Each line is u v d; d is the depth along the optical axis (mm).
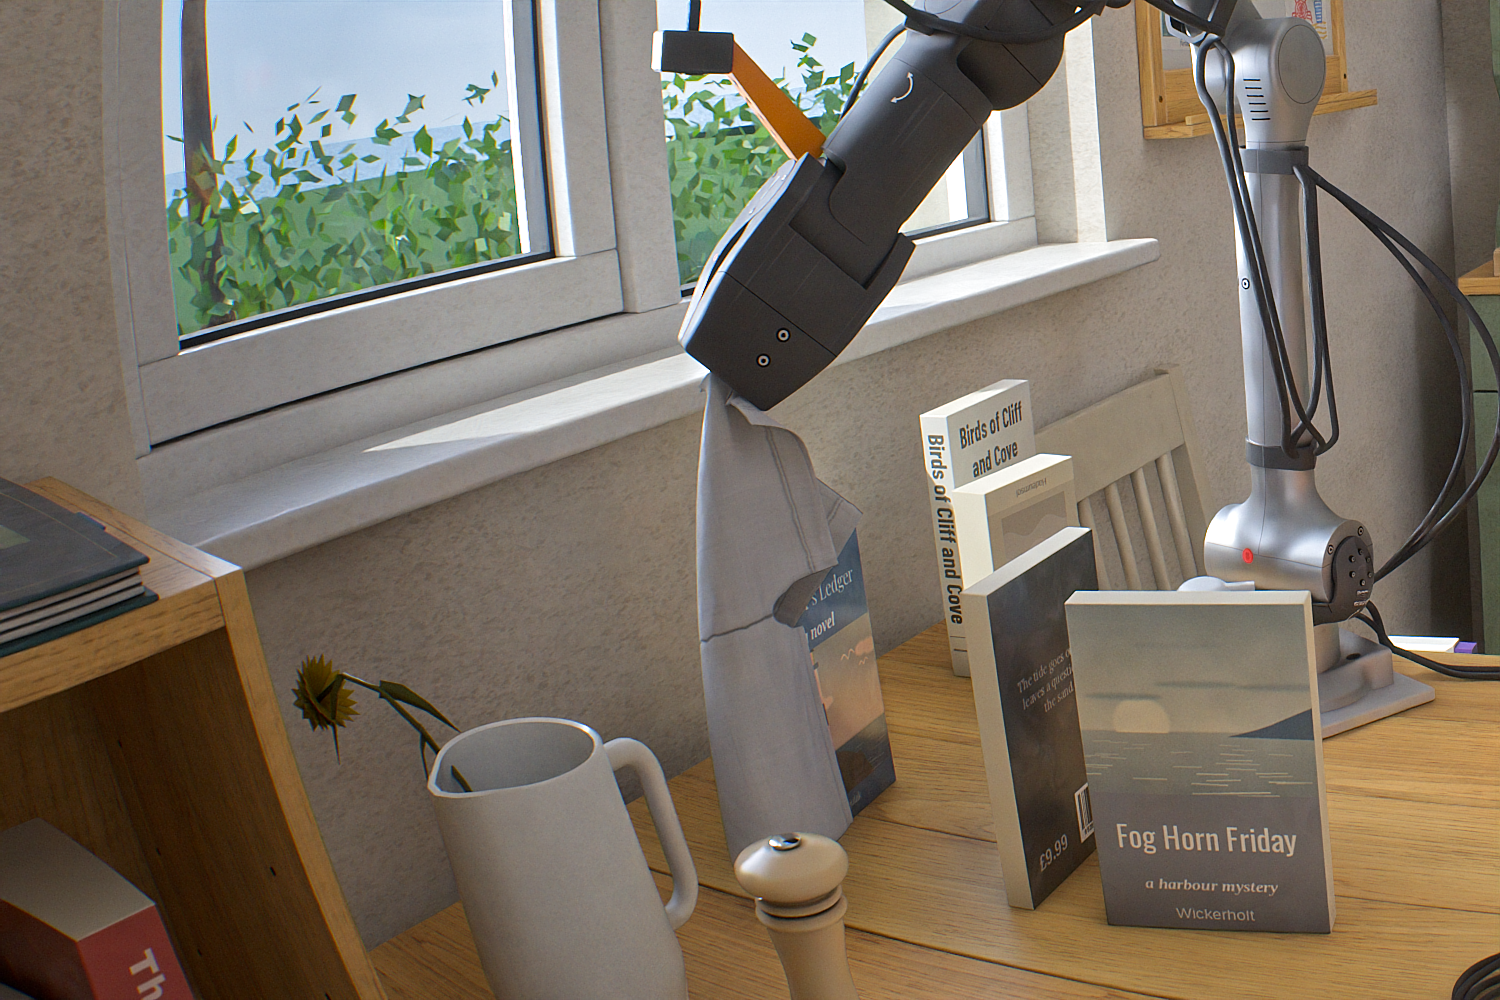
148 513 708
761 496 880
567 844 632
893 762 1109
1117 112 1796
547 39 1138
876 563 1374
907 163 880
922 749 1133
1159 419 1767
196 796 498
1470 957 834
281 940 490
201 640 454
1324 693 1162
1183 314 1950
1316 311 1118
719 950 833
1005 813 890
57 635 344
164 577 428
